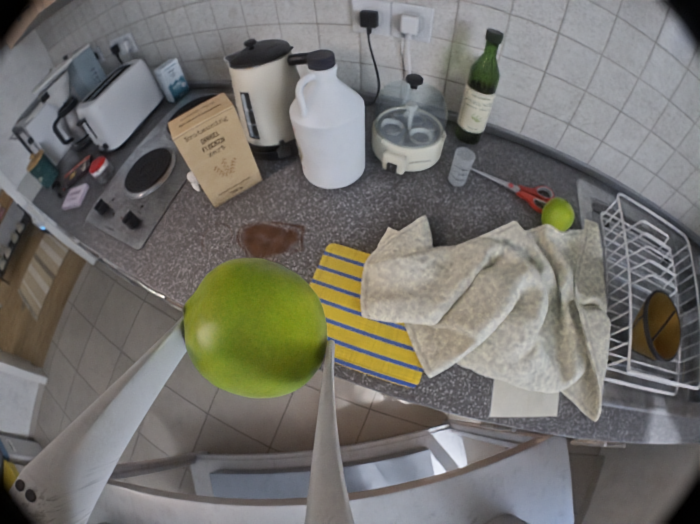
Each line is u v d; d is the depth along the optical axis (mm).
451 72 542
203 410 1191
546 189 539
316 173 523
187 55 690
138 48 673
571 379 354
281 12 520
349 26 520
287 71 467
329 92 401
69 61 491
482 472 381
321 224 527
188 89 784
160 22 573
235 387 116
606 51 313
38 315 1406
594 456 942
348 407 1195
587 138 505
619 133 440
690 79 209
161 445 1098
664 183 444
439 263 444
